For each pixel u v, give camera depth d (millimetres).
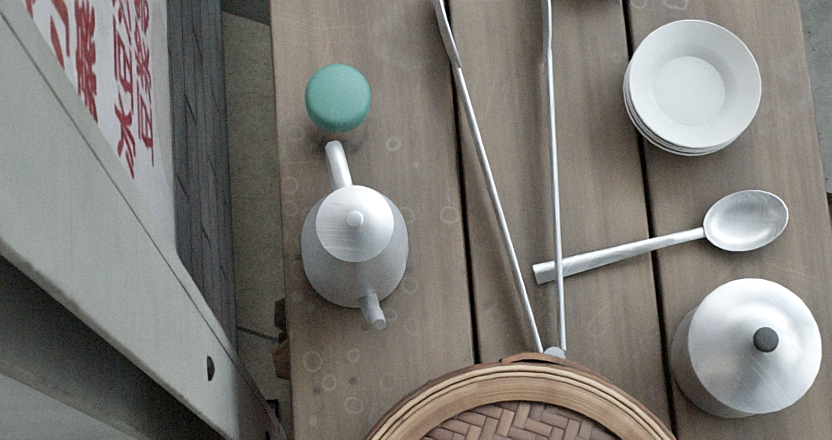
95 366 664
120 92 707
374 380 923
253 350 1706
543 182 958
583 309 939
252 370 1701
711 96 953
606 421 747
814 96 1775
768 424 926
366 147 958
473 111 967
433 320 934
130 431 783
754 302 870
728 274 948
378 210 842
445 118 965
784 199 961
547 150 963
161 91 884
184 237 1189
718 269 948
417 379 924
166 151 890
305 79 968
